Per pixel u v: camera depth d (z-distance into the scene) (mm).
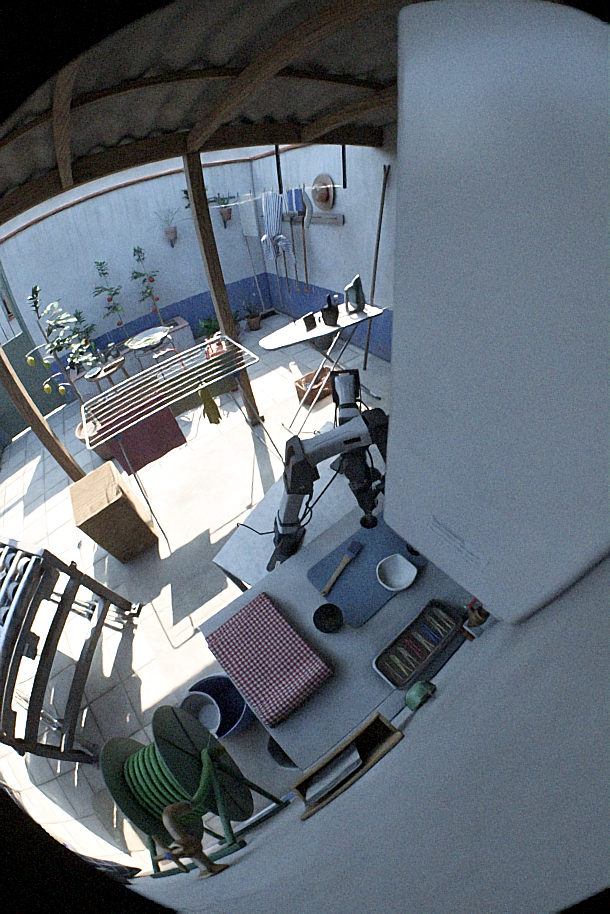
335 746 613
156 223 2829
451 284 172
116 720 1109
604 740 59
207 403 1705
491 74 79
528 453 195
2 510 1991
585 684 97
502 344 169
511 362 171
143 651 1417
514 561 260
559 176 96
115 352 2525
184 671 1374
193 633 1528
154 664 1376
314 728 643
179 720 559
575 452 168
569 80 60
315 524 1144
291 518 922
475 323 175
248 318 4059
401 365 241
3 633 694
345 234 2838
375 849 92
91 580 1306
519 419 187
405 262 185
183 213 2979
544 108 78
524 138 94
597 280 113
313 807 281
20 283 2000
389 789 182
